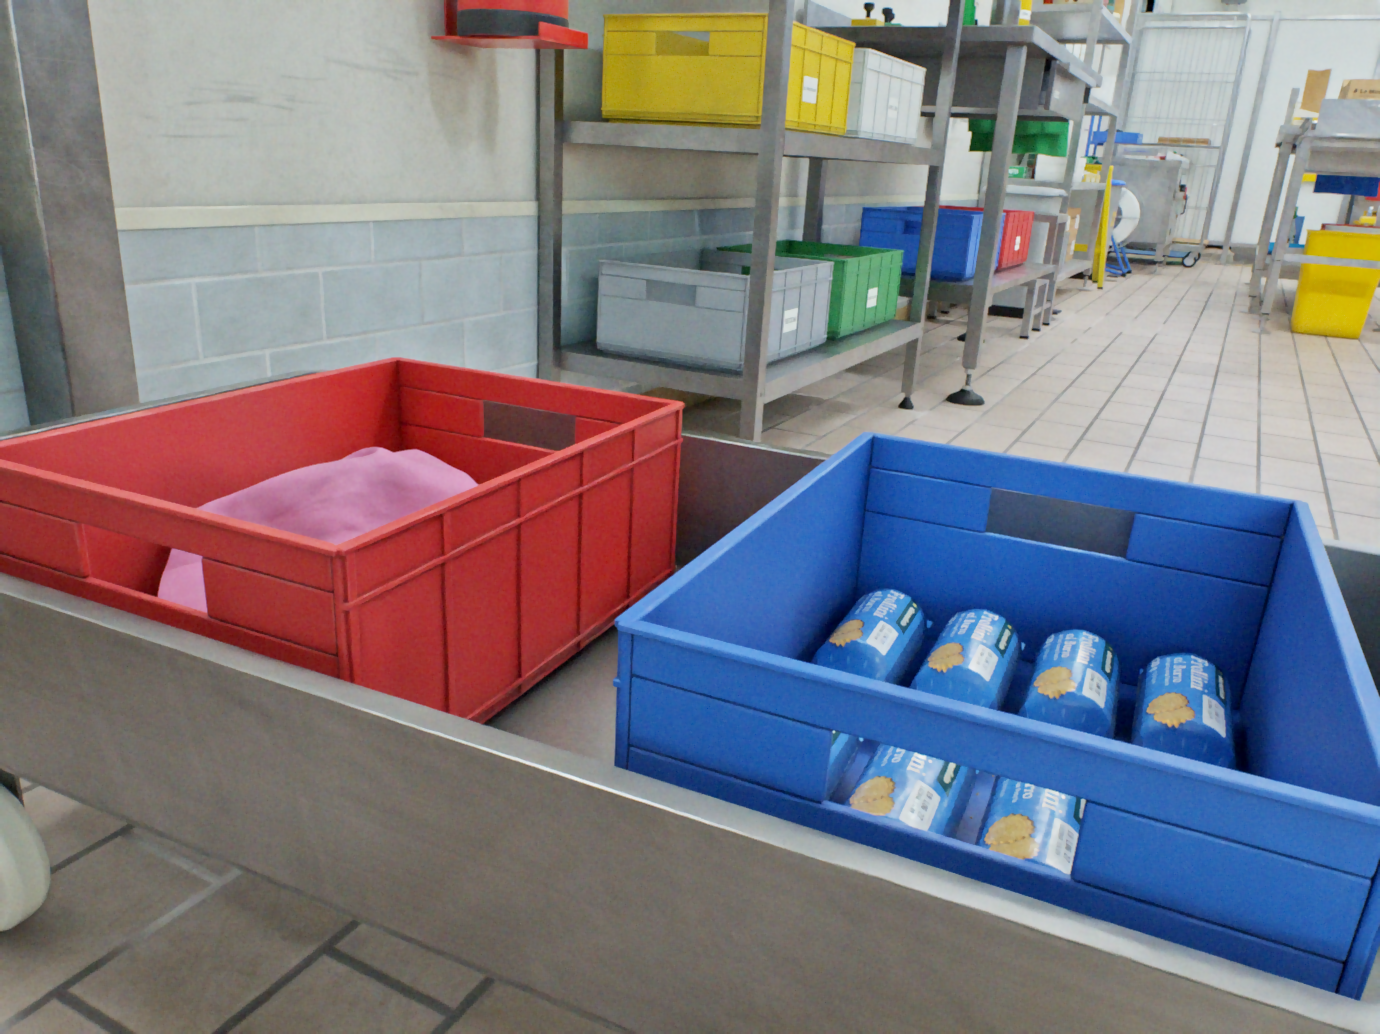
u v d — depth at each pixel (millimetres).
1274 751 572
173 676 516
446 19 1533
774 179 1599
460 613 621
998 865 408
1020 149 3606
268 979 738
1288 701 562
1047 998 359
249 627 558
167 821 555
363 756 473
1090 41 4262
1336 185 6316
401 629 571
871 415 2517
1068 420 2584
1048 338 3878
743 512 915
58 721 572
